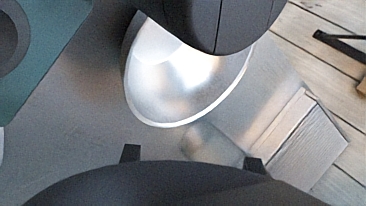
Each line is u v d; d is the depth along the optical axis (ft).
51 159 1.443
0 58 0.749
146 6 0.659
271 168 2.407
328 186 3.440
